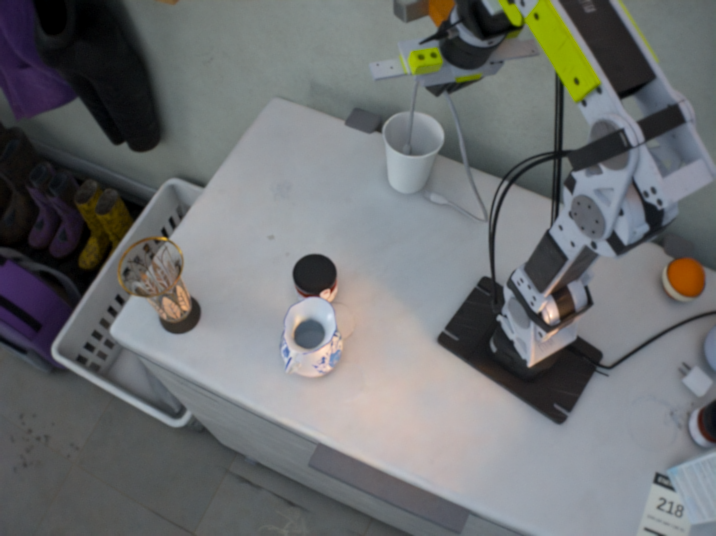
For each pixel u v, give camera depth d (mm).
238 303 876
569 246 566
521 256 914
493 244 726
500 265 906
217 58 1176
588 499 754
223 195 958
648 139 419
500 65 654
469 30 562
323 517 1537
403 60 628
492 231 719
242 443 1321
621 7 439
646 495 754
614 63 430
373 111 1118
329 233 928
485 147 1066
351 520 1534
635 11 699
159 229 1702
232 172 977
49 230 1865
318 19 971
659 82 436
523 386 813
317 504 1552
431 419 804
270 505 1548
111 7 1162
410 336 856
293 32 1023
